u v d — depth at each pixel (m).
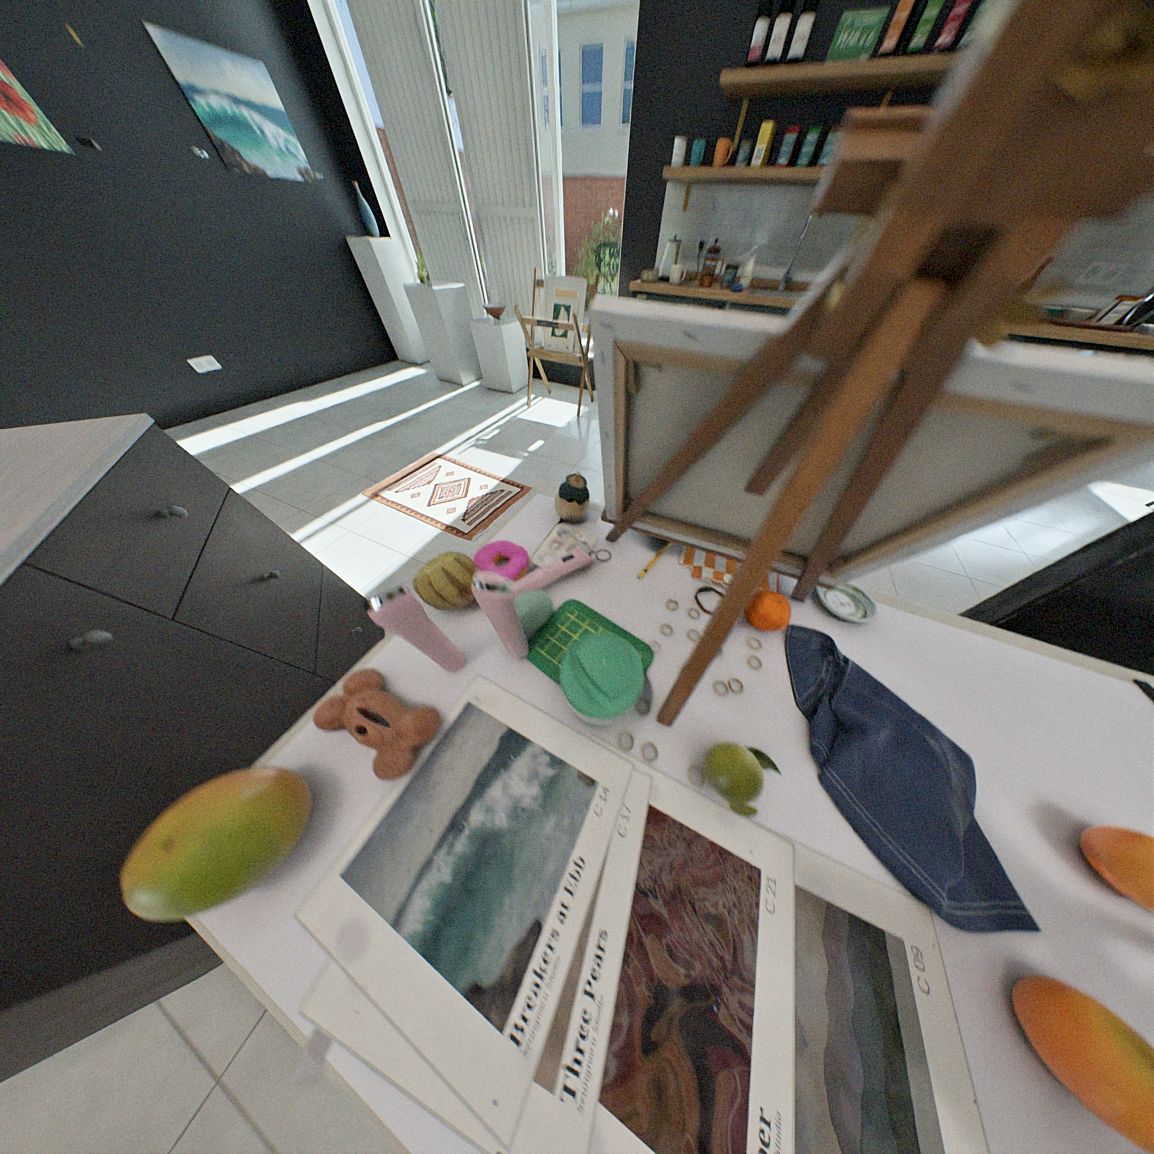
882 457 0.215
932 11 1.186
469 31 1.820
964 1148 0.192
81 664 0.346
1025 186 0.100
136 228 1.854
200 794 0.225
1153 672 0.614
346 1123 0.550
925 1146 0.191
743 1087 0.202
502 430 2.438
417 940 0.237
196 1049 0.593
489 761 0.318
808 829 0.293
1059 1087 0.207
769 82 1.422
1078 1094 0.190
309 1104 0.560
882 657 0.420
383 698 0.327
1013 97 0.088
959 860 0.260
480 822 0.285
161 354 2.087
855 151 0.123
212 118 1.945
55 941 0.264
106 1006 0.398
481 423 2.507
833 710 0.355
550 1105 0.195
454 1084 0.198
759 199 1.810
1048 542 1.774
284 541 0.788
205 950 0.452
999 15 0.081
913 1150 0.190
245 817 0.222
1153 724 0.375
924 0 1.266
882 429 0.198
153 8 1.681
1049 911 0.263
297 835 0.251
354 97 2.329
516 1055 0.206
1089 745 0.355
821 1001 0.226
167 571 0.478
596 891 0.259
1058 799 0.318
